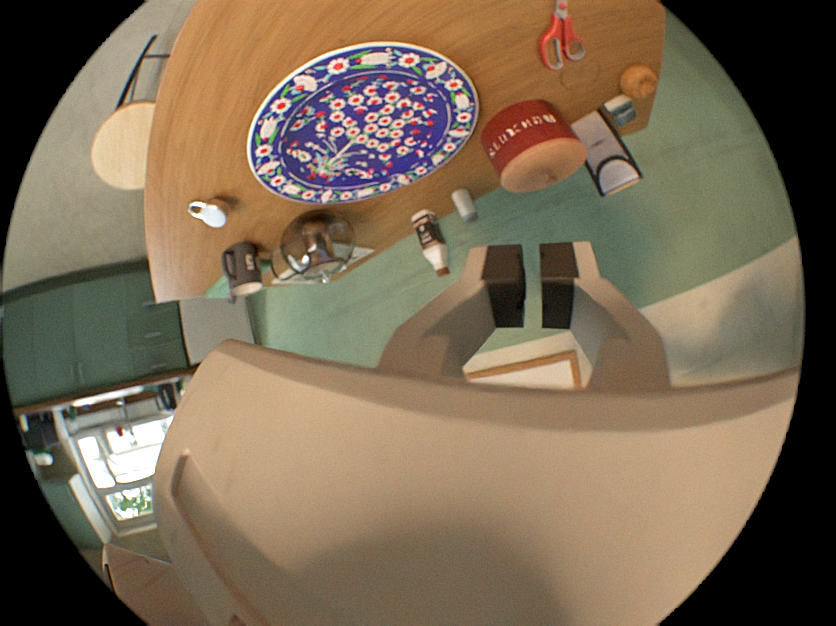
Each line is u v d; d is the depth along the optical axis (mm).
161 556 672
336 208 490
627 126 308
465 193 559
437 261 634
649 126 293
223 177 266
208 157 217
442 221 736
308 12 94
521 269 65
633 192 388
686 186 275
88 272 775
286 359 54
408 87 215
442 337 51
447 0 103
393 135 305
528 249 595
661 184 328
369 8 106
